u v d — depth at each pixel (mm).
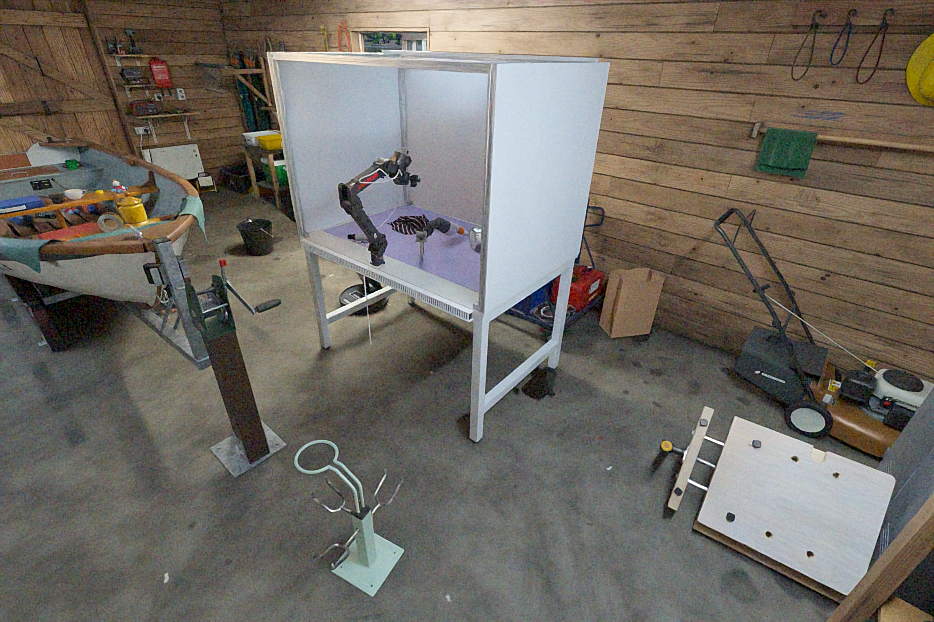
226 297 1730
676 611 1603
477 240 2351
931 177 2087
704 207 2763
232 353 1835
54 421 2317
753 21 2290
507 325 3227
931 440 1630
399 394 2561
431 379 2683
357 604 1596
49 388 2532
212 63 5589
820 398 2302
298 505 1932
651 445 2276
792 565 1654
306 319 3229
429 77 2592
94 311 3252
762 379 2465
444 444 2248
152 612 1558
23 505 1899
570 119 1854
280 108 2186
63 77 4717
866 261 2353
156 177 3757
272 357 2831
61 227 3449
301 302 3439
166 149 5453
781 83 2309
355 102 2531
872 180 2222
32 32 4461
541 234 1996
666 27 2543
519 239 1857
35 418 2331
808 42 2187
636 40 2665
